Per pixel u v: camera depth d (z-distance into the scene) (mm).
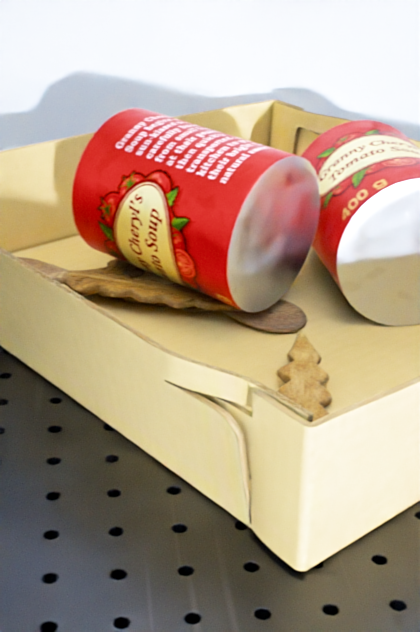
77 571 378
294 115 727
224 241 506
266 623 358
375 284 551
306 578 380
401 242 542
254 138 746
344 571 385
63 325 456
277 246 545
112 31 744
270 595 371
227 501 408
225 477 400
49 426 465
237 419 385
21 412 475
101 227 558
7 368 511
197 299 557
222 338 544
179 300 553
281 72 774
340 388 502
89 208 557
